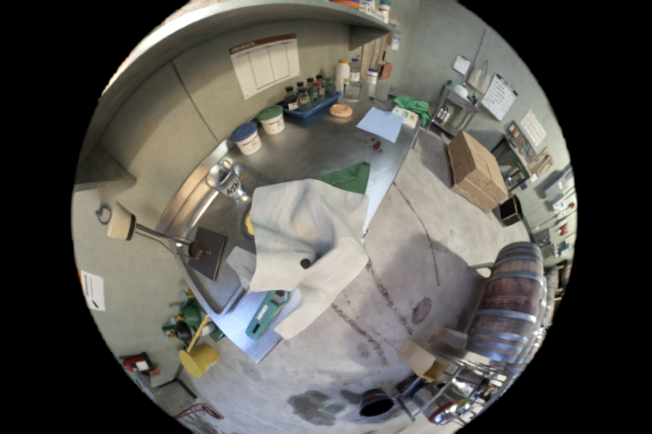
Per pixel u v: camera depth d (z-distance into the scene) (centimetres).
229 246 30.8
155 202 26.6
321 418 46.3
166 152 23.6
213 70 19.3
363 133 44.0
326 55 44.6
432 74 111.8
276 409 50.8
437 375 39.6
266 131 43.9
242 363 76.9
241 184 34.2
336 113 46.5
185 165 32.6
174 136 23.4
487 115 89.8
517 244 41.8
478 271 93.6
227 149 41.9
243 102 37.2
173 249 30.2
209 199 34.8
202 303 25.3
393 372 72.5
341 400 61.1
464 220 124.8
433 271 108.0
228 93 29.9
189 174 34.3
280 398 60.6
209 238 30.5
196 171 35.3
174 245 30.7
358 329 94.3
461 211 129.0
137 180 17.1
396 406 46.4
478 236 116.4
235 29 10.5
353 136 43.3
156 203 27.1
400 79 150.0
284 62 35.1
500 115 66.4
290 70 40.3
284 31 21.8
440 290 100.5
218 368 68.4
